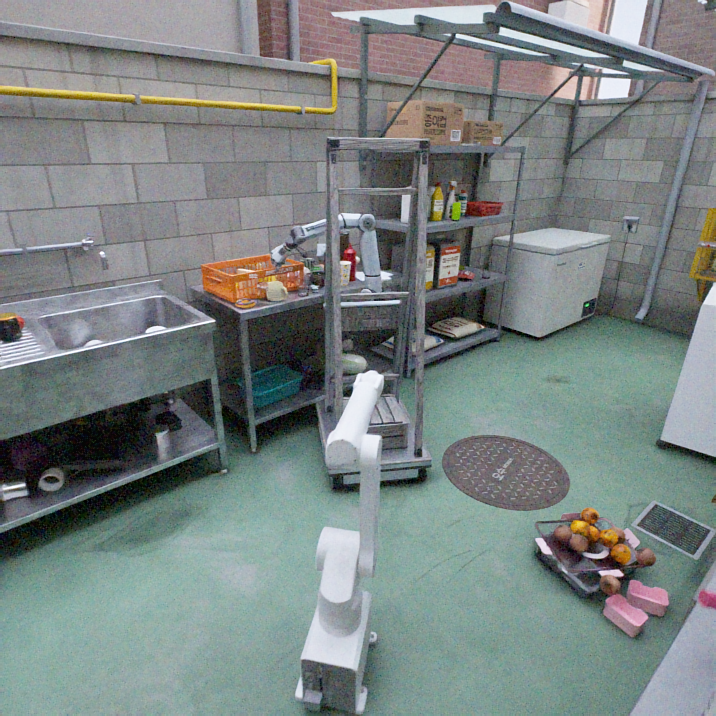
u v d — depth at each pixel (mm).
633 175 4851
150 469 2408
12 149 2210
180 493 2557
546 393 3646
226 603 1947
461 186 4308
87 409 2100
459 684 1664
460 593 2003
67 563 2124
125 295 2704
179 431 2722
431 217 3726
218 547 2217
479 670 1709
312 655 1525
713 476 2740
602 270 5026
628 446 3007
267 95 2905
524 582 2057
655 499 2554
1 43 2076
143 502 2490
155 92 2513
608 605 1887
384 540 2268
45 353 1986
